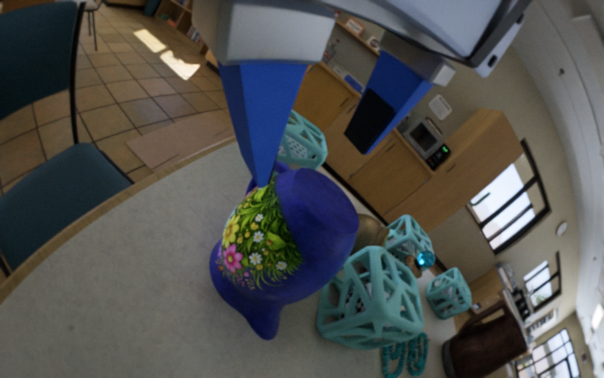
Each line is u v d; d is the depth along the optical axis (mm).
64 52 188
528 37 992
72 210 276
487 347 219
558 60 769
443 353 291
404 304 182
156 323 111
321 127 2135
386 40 75
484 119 1679
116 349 77
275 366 144
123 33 1473
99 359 62
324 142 322
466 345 256
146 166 941
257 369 134
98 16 1281
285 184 131
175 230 173
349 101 1933
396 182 2131
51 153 518
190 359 109
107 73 1041
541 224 2054
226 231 146
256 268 123
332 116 2050
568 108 1012
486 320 2544
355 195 2433
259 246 121
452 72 70
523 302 2195
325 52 2036
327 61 2125
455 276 379
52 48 148
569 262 1910
